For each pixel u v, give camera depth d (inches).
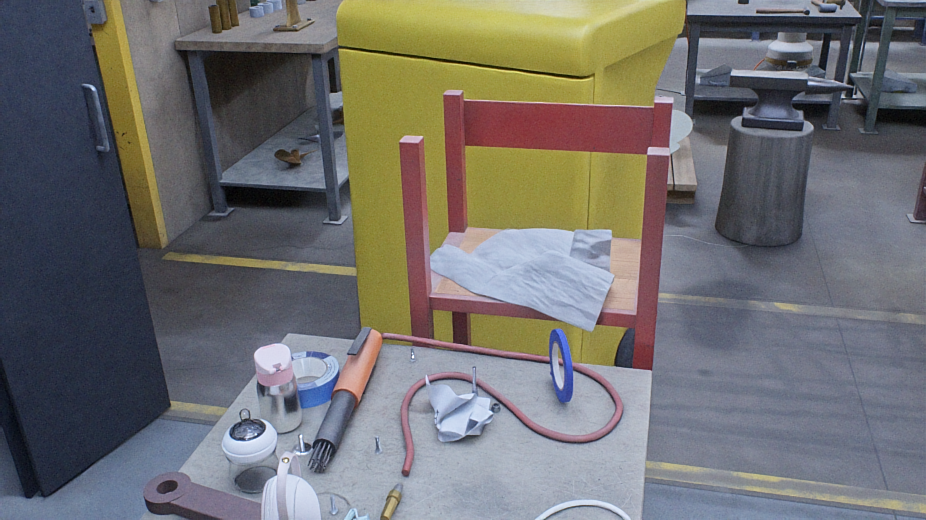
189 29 163.32
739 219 154.02
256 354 53.21
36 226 91.35
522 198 92.87
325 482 50.46
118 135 151.11
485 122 70.42
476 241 72.30
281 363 53.05
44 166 90.84
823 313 132.19
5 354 90.94
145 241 160.08
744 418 109.34
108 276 101.08
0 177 86.66
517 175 92.11
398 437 54.05
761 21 203.29
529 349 100.33
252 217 172.37
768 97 148.21
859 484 97.84
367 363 58.83
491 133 70.72
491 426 54.78
